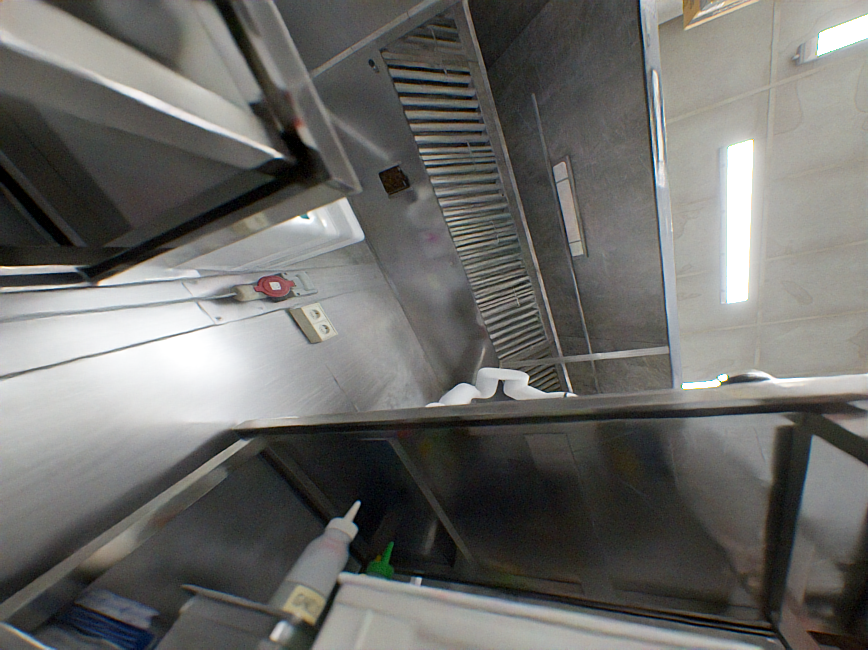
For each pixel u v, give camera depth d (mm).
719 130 1474
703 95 1426
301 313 808
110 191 392
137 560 418
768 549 415
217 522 520
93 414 418
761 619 475
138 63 153
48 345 399
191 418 528
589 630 175
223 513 532
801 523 352
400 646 189
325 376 875
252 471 601
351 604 221
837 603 437
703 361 2081
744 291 1803
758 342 1928
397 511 619
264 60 234
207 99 188
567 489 421
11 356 368
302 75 267
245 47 249
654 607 527
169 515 403
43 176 384
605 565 496
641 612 544
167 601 434
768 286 1759
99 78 135
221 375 597
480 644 179
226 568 513
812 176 1477
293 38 952
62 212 391
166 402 501
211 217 349
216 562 502
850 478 329
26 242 406
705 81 1401
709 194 1609
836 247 1591
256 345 691
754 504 380
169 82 167
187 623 251
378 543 724
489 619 191
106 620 293
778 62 1319
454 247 1339
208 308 610
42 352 392
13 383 364
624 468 403
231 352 630
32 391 375
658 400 321
